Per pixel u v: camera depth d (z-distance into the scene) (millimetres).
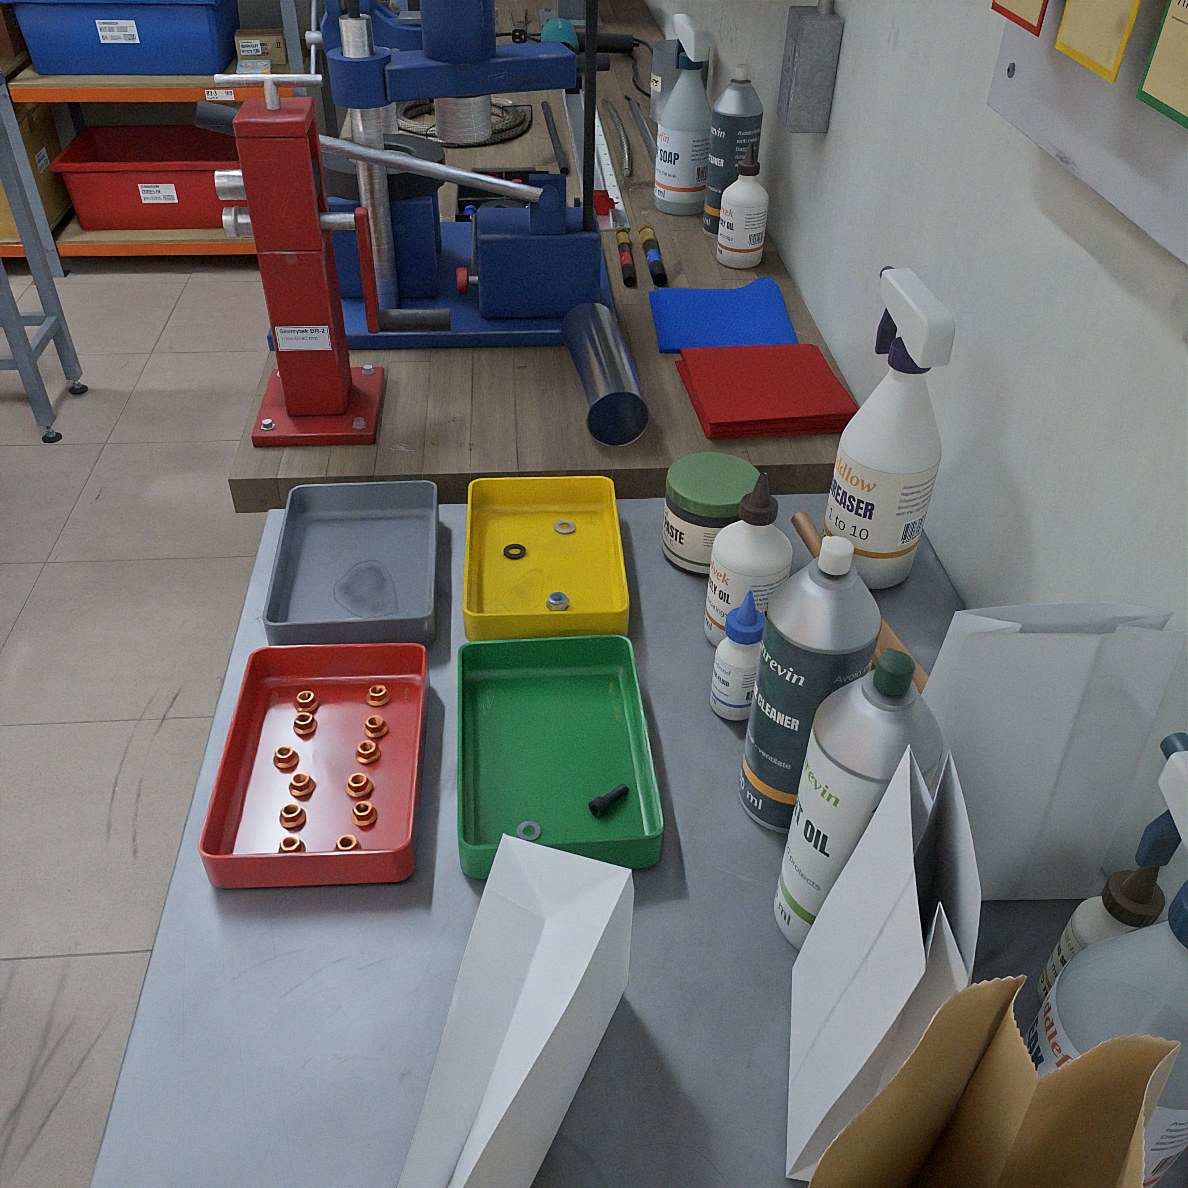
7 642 2164
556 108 1974
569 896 547
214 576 2337
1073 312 734
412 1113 571
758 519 781
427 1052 597
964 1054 336
